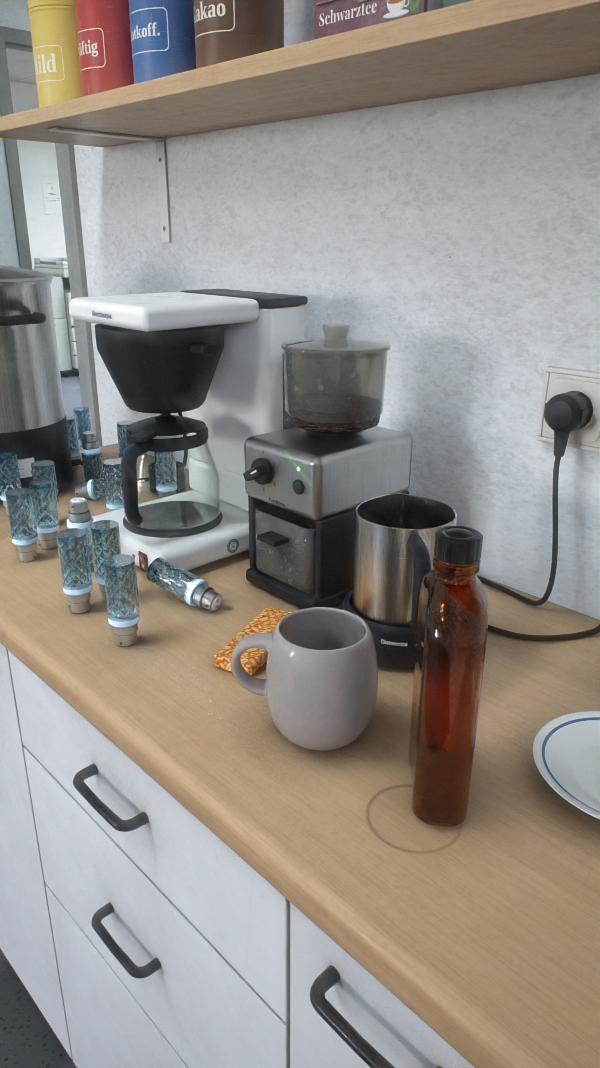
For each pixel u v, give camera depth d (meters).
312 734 0.602
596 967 0.443
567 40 0.585
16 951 1.267
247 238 1.112
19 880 1.132
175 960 0.754
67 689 0.731
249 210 1.094
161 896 0.739
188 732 0.650
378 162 0.909
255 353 0.945
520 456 0.869
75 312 0.914
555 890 0.495
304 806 0.566
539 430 0.831
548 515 0.861
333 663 0.581
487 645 0.791
